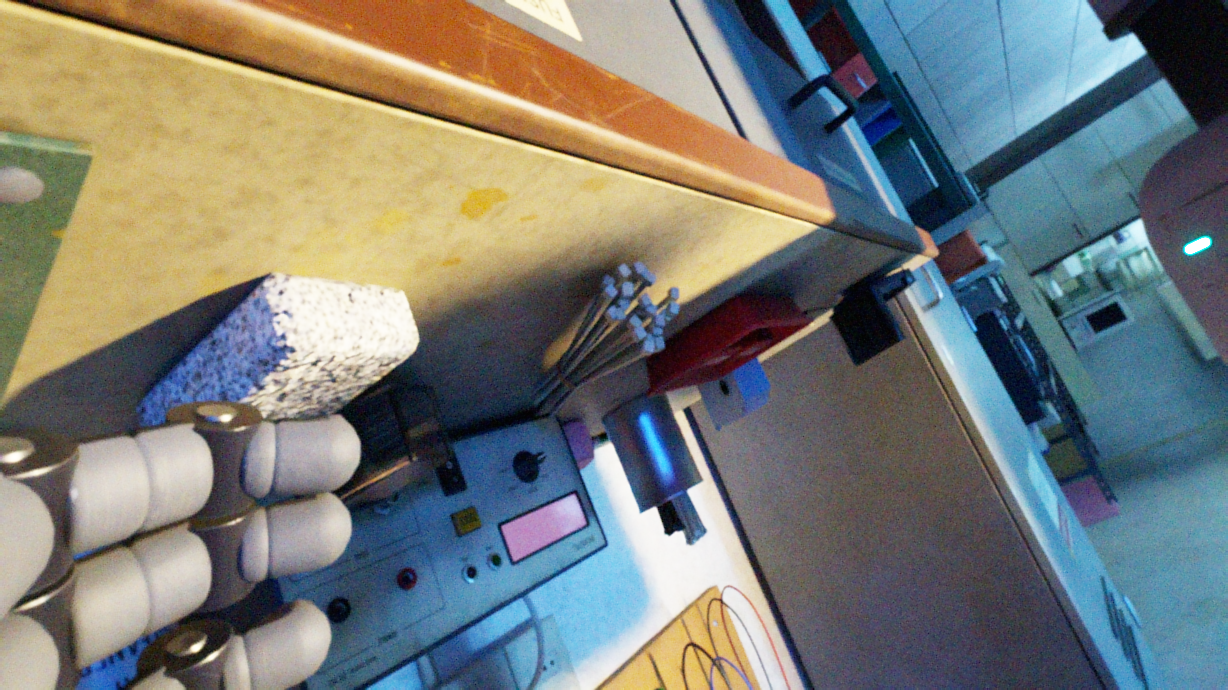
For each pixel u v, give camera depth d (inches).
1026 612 35.30
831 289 25.21
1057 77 147.87
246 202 5.37
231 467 3.30
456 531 14.91
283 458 3.45
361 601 12.62
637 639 33.56
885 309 25.72
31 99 3.75
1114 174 191.63
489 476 16.34
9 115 3.77
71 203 4.41
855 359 27.20
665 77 11.97
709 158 9.64
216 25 3.86
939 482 37.54
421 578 13.76
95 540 2.77
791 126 19.66
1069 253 198.45
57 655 2.78
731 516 46.23
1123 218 190.99
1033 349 140.68
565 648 28.32
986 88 130.62
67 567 2.71
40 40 3.48
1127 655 39.01
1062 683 34.50
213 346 6.60
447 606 13.91
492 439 16.96
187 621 14.49
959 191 58.36
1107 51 147.93
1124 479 212.83
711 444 46.31
